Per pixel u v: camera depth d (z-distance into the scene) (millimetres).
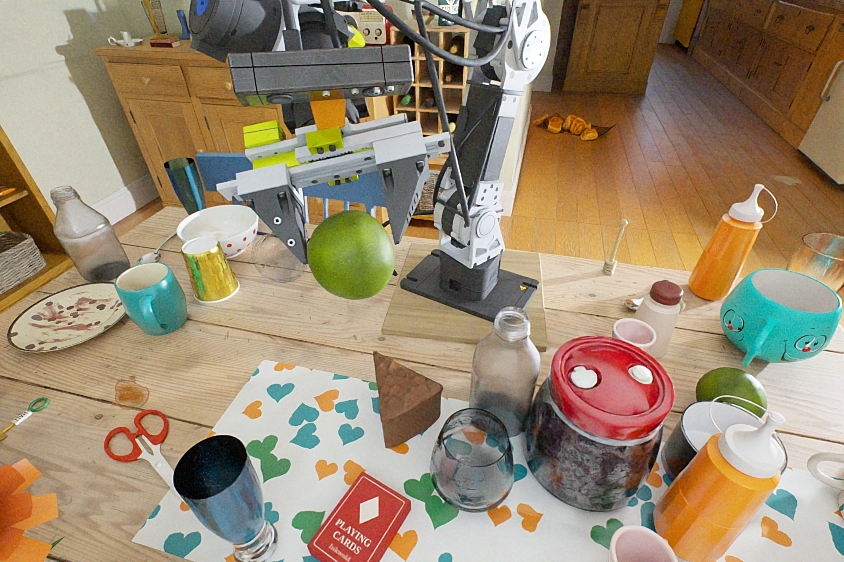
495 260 695
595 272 807
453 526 456
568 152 3263
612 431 389
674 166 3024
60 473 512
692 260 2130
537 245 2260
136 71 2048
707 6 5571
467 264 671
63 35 2127
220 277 740
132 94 2145
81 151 2288
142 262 848
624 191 2734
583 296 753
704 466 370
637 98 4355
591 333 681
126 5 2364
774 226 2369
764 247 2209
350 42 437
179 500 484
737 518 366
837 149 2694
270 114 2017
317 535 434
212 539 451
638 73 4373
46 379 626
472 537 447
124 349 670
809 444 526
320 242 327
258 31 344
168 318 674
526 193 2736
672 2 6341
